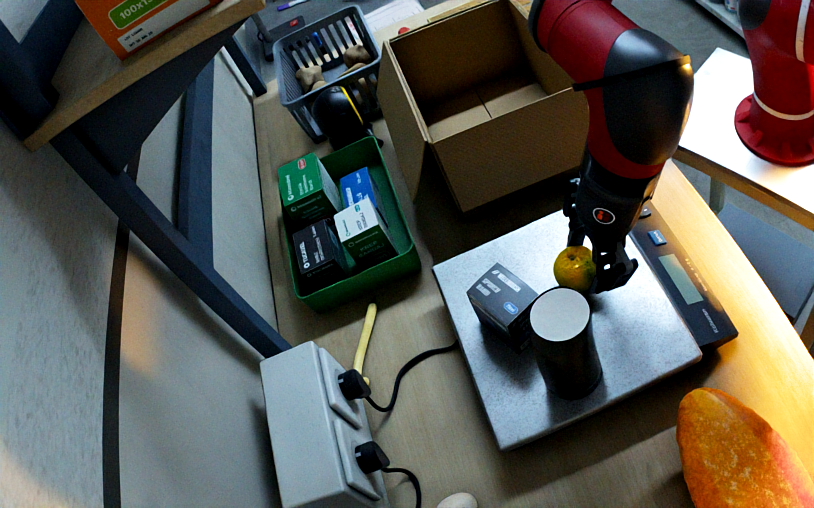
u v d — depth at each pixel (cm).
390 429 79.7
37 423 37.2
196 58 50.1
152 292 63.8
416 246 97.5
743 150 96.4
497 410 69.6
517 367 72.1
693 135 102.6
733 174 95.4
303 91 134.8
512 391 70.4
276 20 182.0
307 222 101.5
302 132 127.7
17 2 52.7
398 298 92.6
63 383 42.4
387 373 85.3
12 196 44.4
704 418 56.0
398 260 90.1
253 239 105.9
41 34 54.0
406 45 105.9
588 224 62.6
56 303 45.8
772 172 91.4
